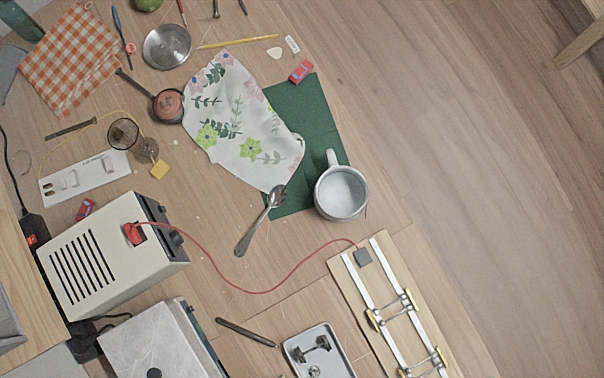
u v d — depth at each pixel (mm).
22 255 509
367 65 1764
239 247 879
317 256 881
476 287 1649
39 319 499
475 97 1743
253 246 885
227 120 895
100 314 834
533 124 1727
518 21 1786
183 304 832
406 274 862
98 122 921
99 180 897
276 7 948
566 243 1663
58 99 924
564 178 1697
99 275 732
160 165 895
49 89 928
